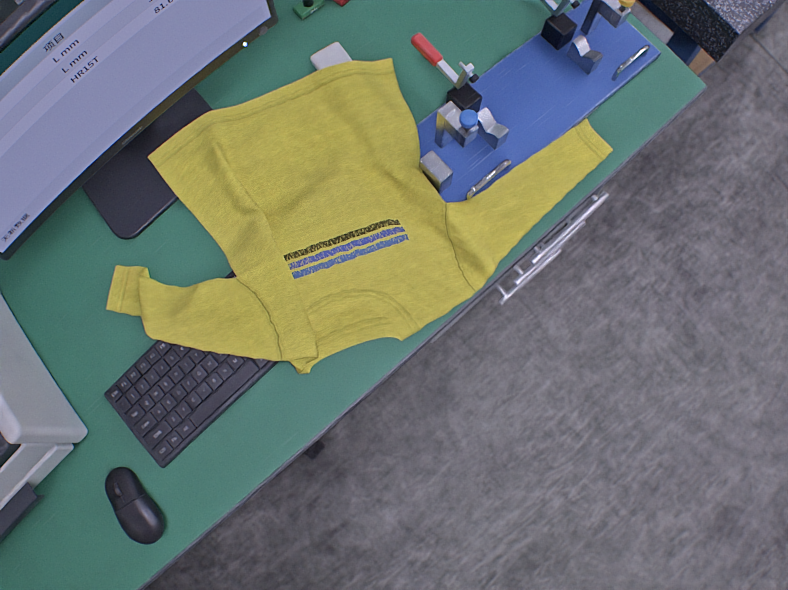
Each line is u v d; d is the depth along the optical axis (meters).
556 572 1.562
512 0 0.989
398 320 0.891
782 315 1.701
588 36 0.960
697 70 1.533
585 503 1.596
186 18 0.714
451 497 1.588
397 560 1.555
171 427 0.837
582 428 1.629
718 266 1.717
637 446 1.625
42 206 0.775
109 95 0.718
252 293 0.868
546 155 0.928
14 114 0.604
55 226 0.898
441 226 0.900
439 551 1.563
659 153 1.767
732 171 1.769
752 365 1.673
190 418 0.844
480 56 0.967
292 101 0.941
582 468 1.611
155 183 0.901
